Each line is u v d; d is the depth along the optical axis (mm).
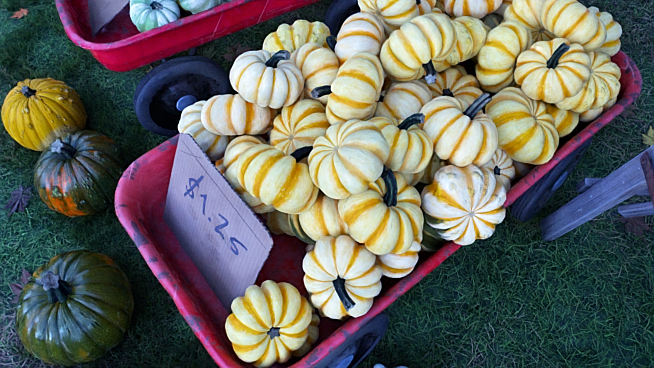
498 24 970
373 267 708
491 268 1134
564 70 798
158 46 1095
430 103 759
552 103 913
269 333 707
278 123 791
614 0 1570
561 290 1105
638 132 1318
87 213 1172
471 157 720
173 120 1292
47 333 927
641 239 1165
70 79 1451
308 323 726
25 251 1180
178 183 856
